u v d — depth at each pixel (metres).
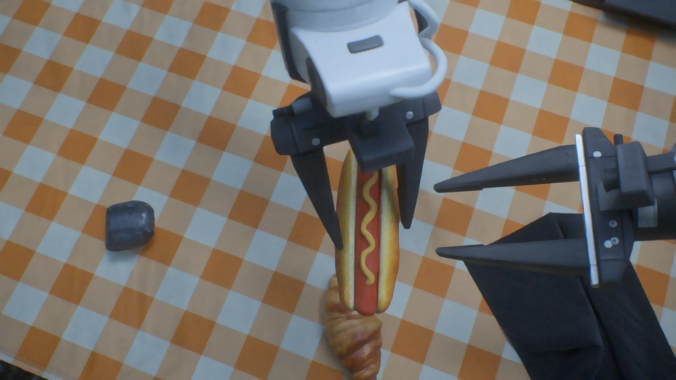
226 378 0.714
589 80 0.836
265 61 0.851
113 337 0.731
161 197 0.788
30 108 0.832
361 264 0.541
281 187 0.791
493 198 0.783
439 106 0.470
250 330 0.732
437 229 0.770
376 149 0.398
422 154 0.499
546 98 0.828
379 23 0.382
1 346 0.729
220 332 0.732
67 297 0.747
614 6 0.825
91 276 0.755
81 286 0.752
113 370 0.719
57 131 0.820
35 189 0.793
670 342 0.722
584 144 0.497
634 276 0.746
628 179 0.416
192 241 0.769
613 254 0.461
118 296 0.747
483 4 0.878
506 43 0.856
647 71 0.840
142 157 0.806
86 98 0.836
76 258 0.763
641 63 0.844
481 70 0.843
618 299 0.731
